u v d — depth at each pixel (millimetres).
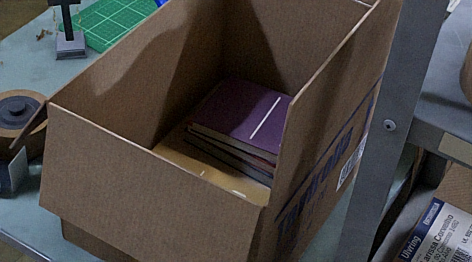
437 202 868
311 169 868
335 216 1084
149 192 828
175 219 824
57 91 860
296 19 1118
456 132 571
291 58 1166
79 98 905
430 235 835
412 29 532
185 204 810
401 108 576
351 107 923
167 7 1005
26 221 1032
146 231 850
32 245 1005
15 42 1308
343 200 1108
